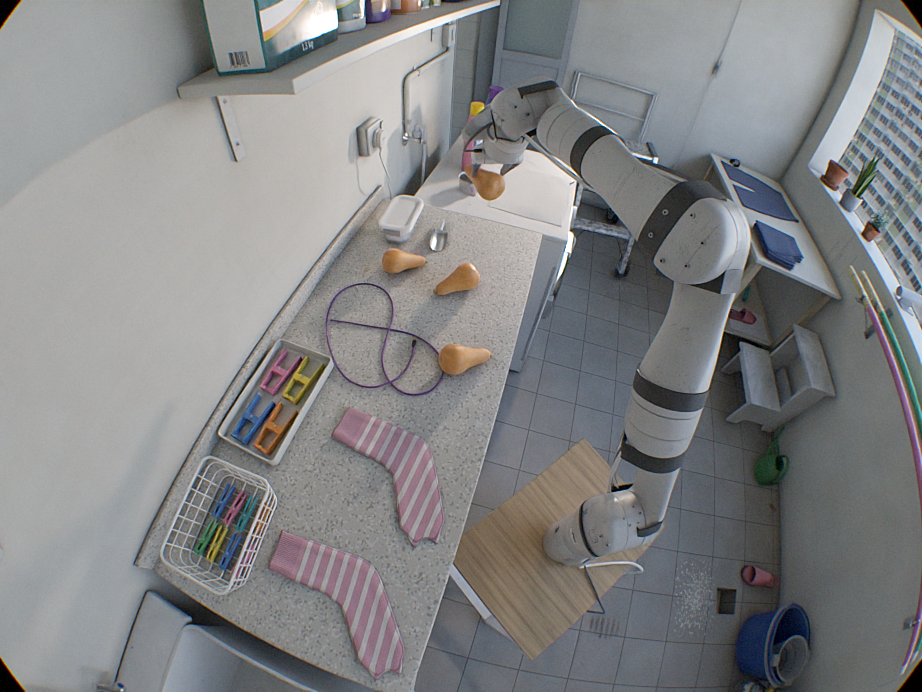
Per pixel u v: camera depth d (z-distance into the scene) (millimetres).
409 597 563
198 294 568
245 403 741
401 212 1049
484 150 669
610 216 2628
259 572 557
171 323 522
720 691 988
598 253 2458
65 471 345
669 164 2319
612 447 1663
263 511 622
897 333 978
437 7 757
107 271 378
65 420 345
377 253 1034
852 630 703
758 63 1540
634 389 422
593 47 1879
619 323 2106
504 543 742
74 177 286
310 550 588
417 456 709
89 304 361
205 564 547
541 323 2063
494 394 804
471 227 1126
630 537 468
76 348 352
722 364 1986
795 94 1562
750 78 1637
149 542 511
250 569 554
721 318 359
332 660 486
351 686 561
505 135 516
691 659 1096
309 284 911
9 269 232
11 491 248
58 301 312
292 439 711
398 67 983
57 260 297
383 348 848
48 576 288
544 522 771
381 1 548
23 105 175
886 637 502
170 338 527
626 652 1139
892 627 502
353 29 514
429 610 552
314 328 872
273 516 619
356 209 1062
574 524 578
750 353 1732
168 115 387
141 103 336
